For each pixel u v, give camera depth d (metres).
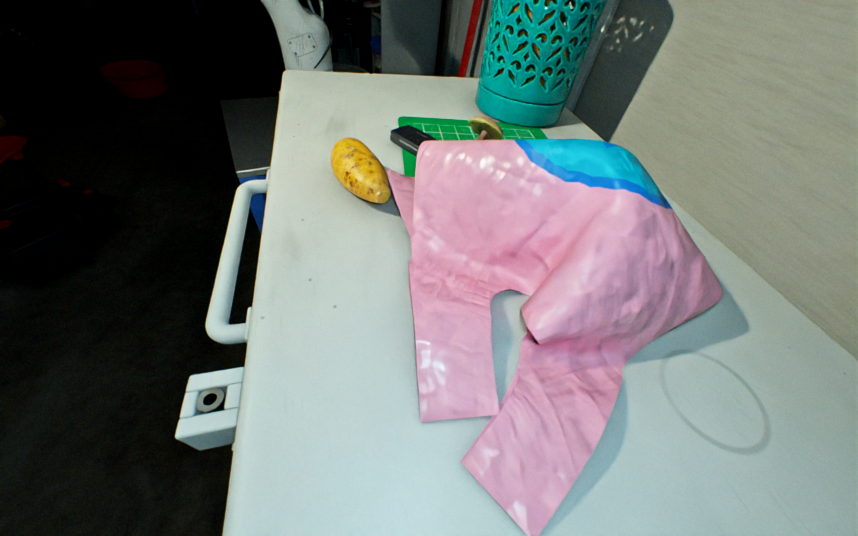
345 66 1.702
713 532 0.190
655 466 0.210
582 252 0.216
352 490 0.182
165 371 1.042
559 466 0.189
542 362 0.245
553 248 0.267
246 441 0.192
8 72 1.820
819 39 0.360
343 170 0.327
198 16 3.468
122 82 2.061
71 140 1.788
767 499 0.205
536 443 0.194
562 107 0.535
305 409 0.208
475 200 0.272
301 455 0.191
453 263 0.300
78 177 1.597
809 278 0.390
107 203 1.293
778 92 0.398
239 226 0.332
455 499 0.186
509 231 0.270
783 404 0.252
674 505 0.197
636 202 0.207
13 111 1.905
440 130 0.485
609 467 0.207
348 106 0.508
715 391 0.252
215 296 0.273
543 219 0.255
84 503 0.810
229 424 0.204
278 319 0.248
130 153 1.774
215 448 0.920
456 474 0.194
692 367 0.264
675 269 0.224
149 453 0.894
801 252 0.394
